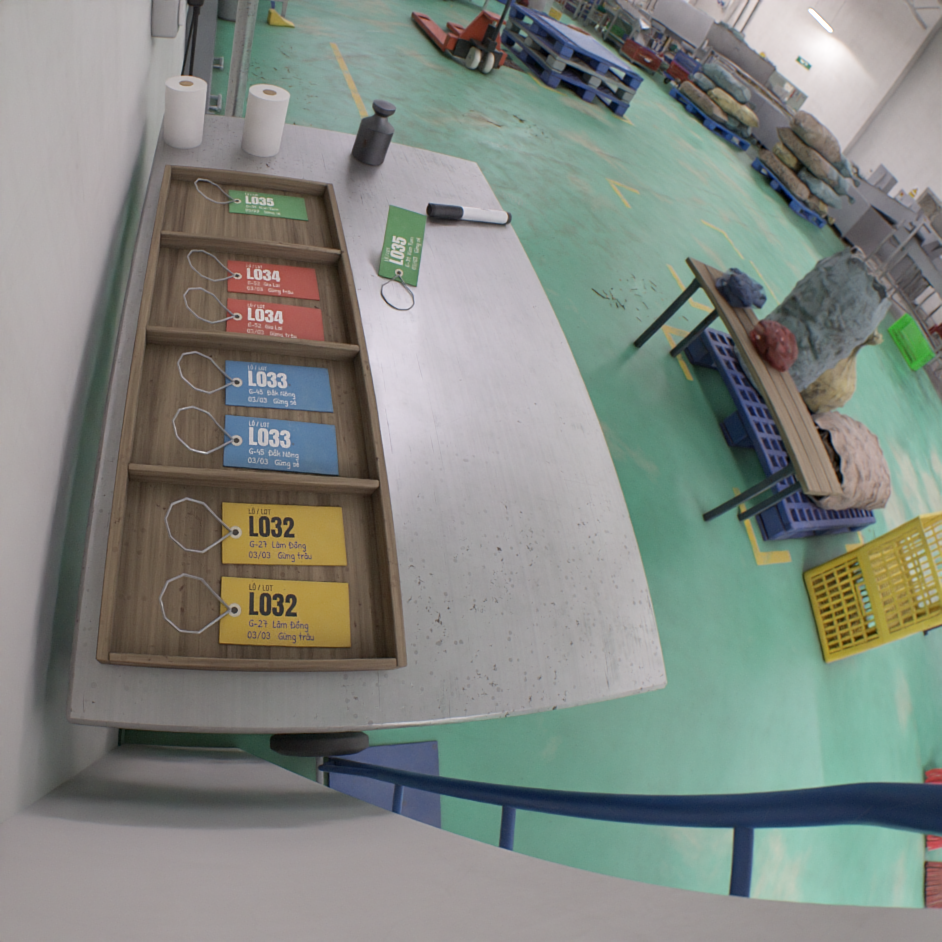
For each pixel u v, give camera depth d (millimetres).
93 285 436
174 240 483
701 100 4535
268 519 362
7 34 168
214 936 119
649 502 1400
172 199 534
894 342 2991
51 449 340
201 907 143
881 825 87
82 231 367
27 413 278
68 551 415
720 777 959
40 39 205
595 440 441
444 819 935
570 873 132
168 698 304
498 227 600
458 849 192
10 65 179
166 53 810
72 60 265
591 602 359
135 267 483
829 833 799
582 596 361
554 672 329
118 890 154
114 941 111
